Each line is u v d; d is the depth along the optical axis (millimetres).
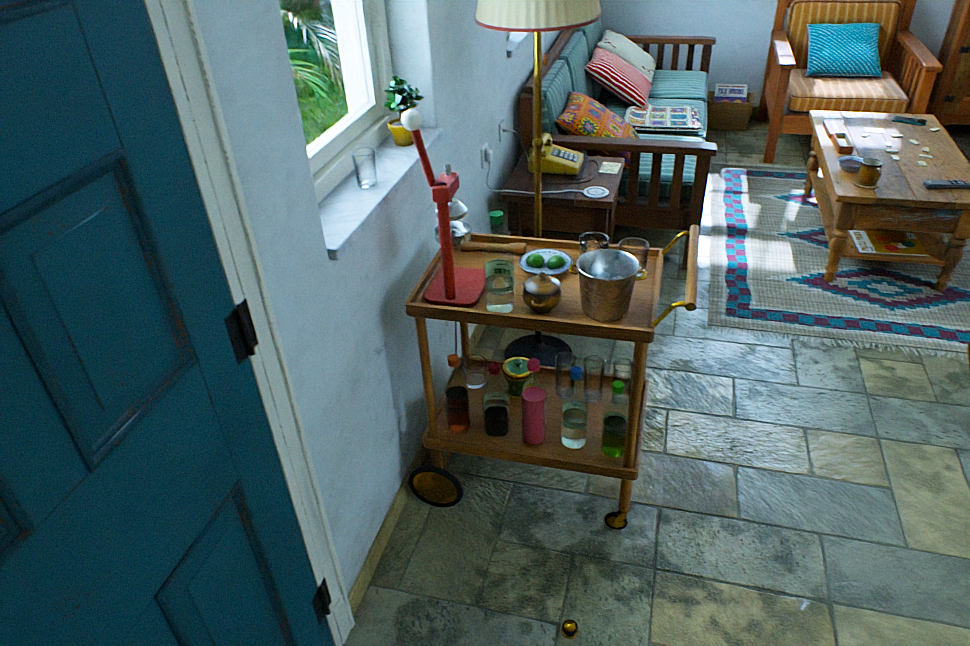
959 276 3224
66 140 860
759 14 4722
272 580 1474
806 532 2122
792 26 4559
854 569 2009
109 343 964
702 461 2375
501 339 3003
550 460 2029
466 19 2385
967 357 2756
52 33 824
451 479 2169
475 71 2554
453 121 2371
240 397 1288
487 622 1928
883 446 2391
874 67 4253
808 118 4182
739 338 2926
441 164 2300
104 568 1003
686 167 3326
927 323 2942
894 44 4462
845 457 2359
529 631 1901
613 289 1710
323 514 1668
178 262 1082
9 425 827
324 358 1637
